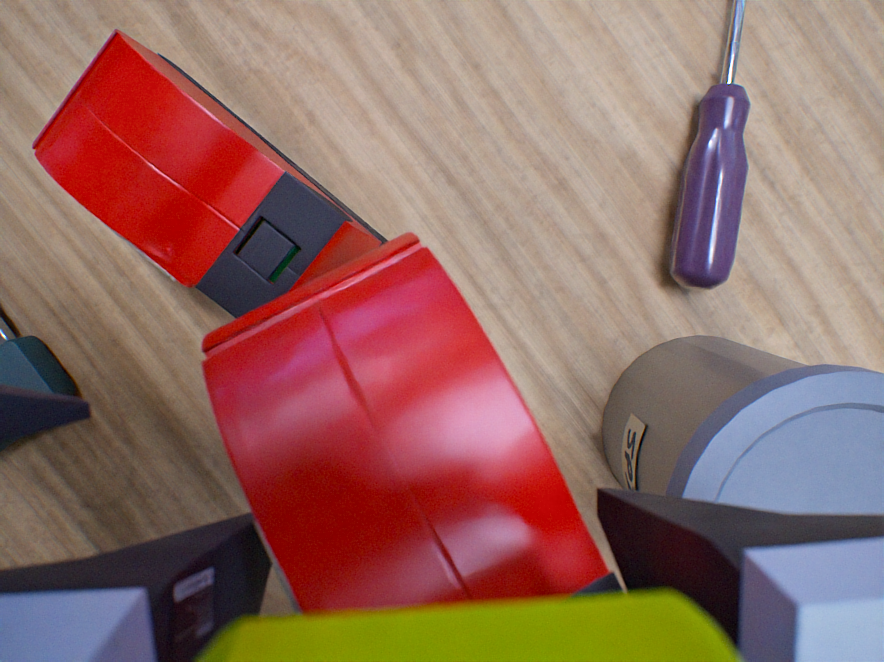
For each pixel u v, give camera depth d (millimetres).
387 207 273
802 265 272
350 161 271
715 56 263
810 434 170
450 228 273
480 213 272
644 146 268
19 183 276
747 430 169
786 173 267
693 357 238
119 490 290
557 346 278
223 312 280
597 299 275
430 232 274
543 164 270
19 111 272
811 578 65
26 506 292
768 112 265
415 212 273
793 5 260
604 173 269
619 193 270
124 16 267
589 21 263
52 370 273
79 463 289
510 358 279
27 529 293
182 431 286
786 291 273
